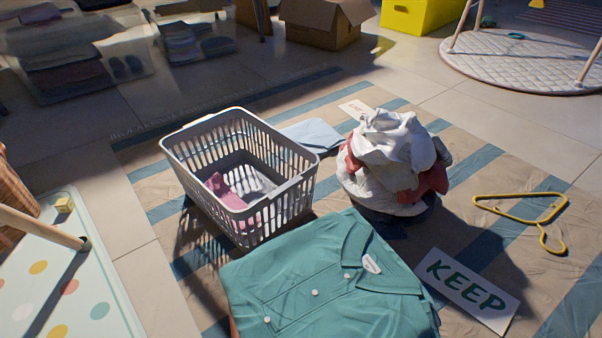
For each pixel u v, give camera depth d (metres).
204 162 1.118
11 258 0.844
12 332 0.703
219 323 0.706
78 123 1.327
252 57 1.798
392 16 2.049
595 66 1.579
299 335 0.539
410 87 1.502
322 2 1.704
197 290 0.765
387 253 0.670
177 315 0.726
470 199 0.964
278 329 0.548
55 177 1.082
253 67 1.700
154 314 0.729
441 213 0.926
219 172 1.072
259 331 0.544
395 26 2.066
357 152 0.840
